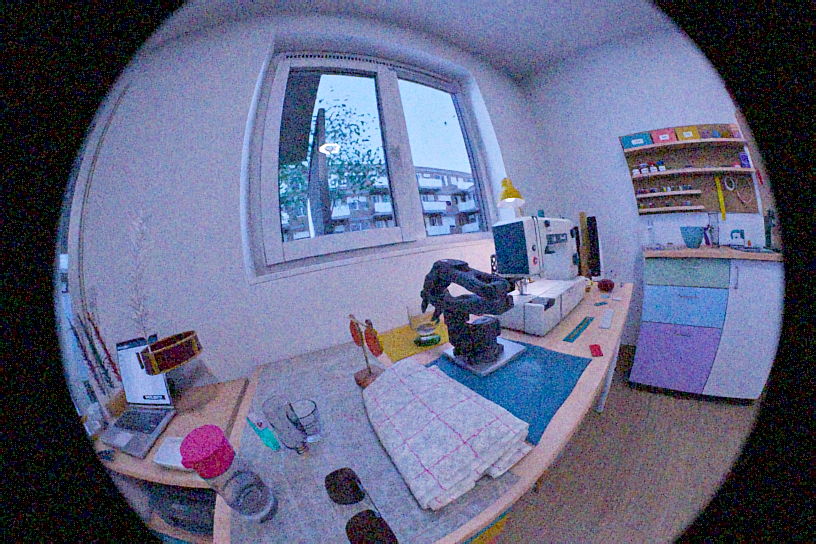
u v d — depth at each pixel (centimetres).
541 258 48.8
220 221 44.1
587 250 121.2
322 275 62.7
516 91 126.5
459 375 38.7
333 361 52.2
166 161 26.9
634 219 94.8
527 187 120.7
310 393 36.9
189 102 24.7
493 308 32.6
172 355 20.0
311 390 38.1
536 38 67.6
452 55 88.5
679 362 46.7
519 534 30.6
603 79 65.4
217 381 42.9
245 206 53.6
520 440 18.3
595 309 52.0
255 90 41.9
